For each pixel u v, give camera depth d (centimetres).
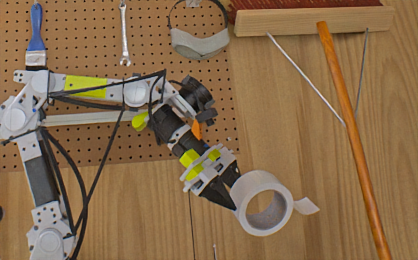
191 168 73.9
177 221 104.1
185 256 102.0
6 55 107.6
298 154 112.9
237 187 76.9
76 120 96.1
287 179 110.6
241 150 111.2
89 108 106.6
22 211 100.1
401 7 130.2
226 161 80.5
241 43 119.6
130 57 111.7
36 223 75.7
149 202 104.5
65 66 108.8
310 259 105.4
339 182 112.1
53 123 95.2
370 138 116.8
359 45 124.4
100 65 110.0
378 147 116.4
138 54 112.2
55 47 109.8
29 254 97.5
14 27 109.8
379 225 90.1
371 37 125.7
